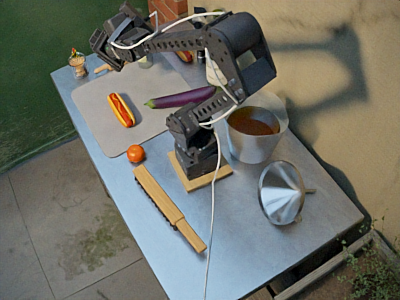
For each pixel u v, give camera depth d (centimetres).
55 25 172.3
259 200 114.6
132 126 131.0
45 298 180.0
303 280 104.4
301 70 114.2
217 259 106.4
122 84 141.4
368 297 103.9
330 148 118.7
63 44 181.8
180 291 101.9
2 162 209.8
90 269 188.2
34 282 184.4
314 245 107.3
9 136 200.8
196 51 149.7
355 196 117.3
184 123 105.4
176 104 132.0
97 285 183.8
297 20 104.8
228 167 120.0
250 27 71.8
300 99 121.6
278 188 114.6
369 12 80.7
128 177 121.2
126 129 130.4
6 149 205.4
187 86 139.6
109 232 198.8
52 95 198.9
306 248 107.0
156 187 113.8
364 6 81.2
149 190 113.3
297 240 108.4
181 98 131.6
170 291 102.0
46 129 212.1
